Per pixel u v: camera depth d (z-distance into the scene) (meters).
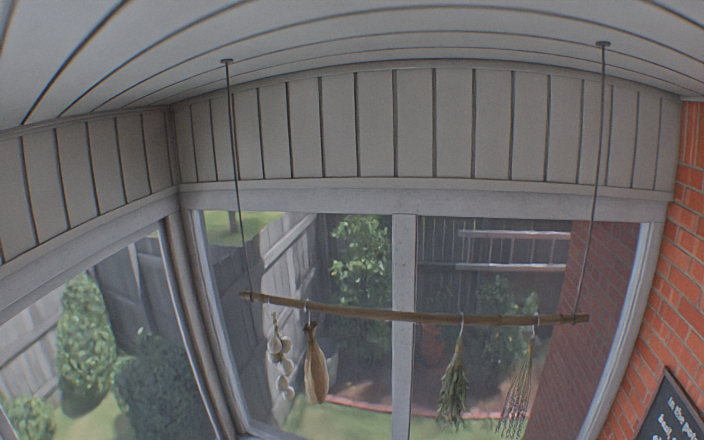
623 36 0.367
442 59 0.853
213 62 0.627
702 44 0.228
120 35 0.298
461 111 0.887
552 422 1.176
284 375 0.852
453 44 0.669
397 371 1.228
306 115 1.004
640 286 0.875
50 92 0.339
